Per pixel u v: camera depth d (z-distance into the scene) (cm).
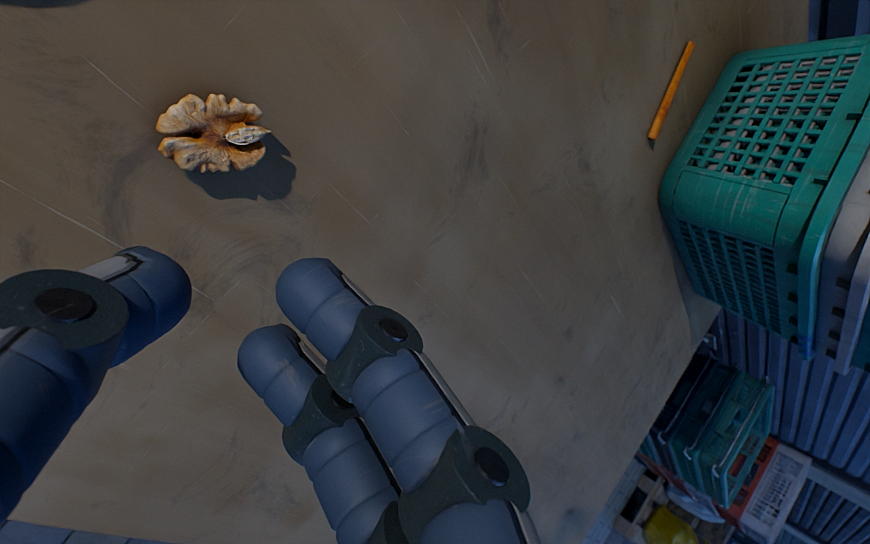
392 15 18.9
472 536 5.8
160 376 17.5
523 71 24.9
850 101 32.4
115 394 16.6
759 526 191.6
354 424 8.6
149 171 15.1
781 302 41.2
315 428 8.5
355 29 18.1
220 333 18.5
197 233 16.7
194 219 16.5
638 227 39.9
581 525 55.6
